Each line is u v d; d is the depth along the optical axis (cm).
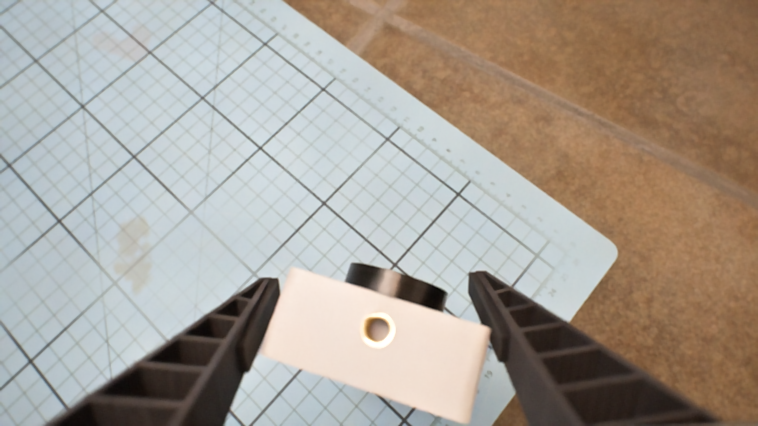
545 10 25.3
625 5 25.2
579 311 19.7
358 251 20.8
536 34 24.8
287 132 23.0
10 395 19.2
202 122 23.4
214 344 8.3
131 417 6.7
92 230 21.6
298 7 26.1
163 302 20.3
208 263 20.8
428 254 20.6
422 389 8.9
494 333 9.3
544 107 23.2
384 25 25.4
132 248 21.2
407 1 25.9
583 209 21.3
